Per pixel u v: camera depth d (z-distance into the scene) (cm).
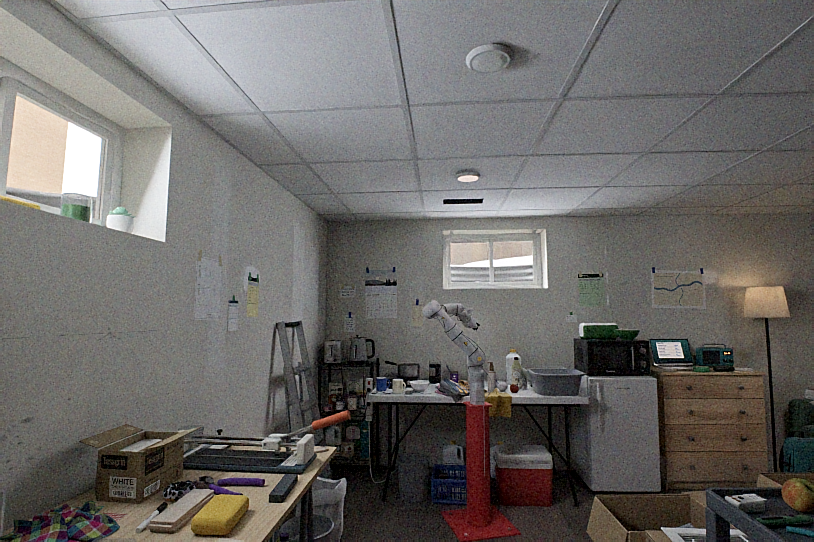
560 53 134.8
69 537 90.4
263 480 123.8
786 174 250.9
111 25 119.1
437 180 267.5
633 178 262.1
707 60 136.9
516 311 364.5
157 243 154.0
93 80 129.2
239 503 103.2
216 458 140.1
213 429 190.2
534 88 156.6
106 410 128.5
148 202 160.4
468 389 295.7
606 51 133.3
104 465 112.1
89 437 117.0
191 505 104.5
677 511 175.7
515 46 131.5
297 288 305.5
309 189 285.9
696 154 220.8
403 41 129.2
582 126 188.7
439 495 287.5
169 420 159.2
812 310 342.9
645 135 197.6
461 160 232.2
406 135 199.1
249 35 125.4
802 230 349.6
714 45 128.8
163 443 114.1
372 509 279.5
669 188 282.9
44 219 108.5
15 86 120.1
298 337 296.7
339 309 378.1
